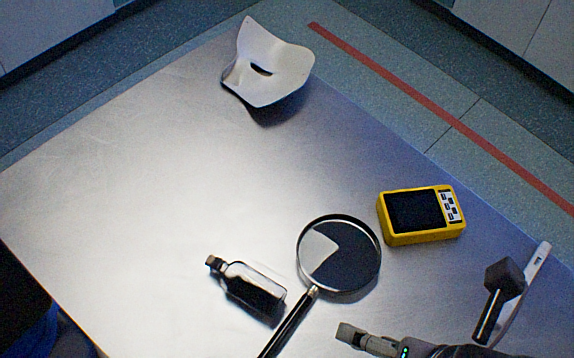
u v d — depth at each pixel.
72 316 0.551
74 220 0.621
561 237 1.734
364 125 0.751
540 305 0.607
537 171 1.898
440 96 2.079
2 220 0.610
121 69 2.022
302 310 0.568
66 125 1.835
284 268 0.611
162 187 0.661
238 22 2.242
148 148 0.695
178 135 0.712
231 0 2.333
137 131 0.710
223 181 0.674
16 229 0.605
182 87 0.765
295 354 0.553
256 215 0.649
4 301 0.380
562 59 1.975
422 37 2.292
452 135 1.961
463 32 2.341
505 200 1.806
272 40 0.819
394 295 0.602
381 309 0.591
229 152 0.702
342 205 0.669
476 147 1.938
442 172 0.714
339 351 0.558
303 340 0.562
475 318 0.592
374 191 0.685
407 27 2.325
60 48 2.032
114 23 2.181
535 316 0.598
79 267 0.586
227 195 0.663
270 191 0.672
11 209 0.621
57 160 0.671
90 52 2.069
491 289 0.355
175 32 2.174
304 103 0.766
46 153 0.676
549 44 1.980
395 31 2.298
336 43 2.210
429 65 2.184
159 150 0.695
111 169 0.670
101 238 0.611
